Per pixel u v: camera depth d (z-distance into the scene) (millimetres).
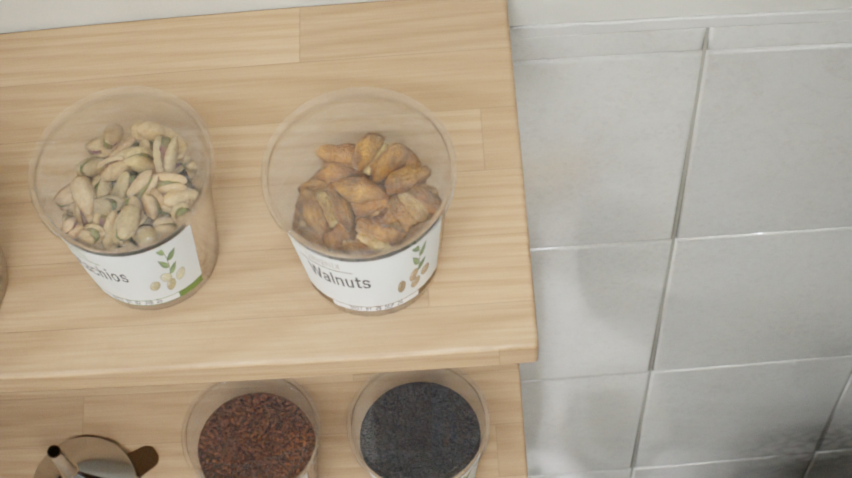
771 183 1173
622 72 1039
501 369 1192
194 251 821
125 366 841
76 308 860
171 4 951
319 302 856
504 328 843
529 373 1447
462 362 849
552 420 1548
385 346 841
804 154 1139
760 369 1472
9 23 955
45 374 842
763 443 1641
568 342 1394
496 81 923
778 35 1009
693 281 1306
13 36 958
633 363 1441
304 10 955
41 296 865
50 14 951
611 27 992
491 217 877
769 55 1029
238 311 855
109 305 860
